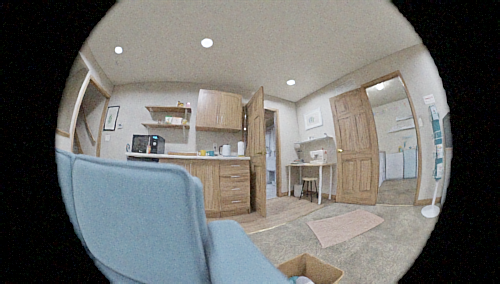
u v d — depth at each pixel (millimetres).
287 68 1896
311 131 2738
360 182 1494
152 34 764
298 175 2978
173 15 630
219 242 284
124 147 1464
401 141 1850
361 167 1512
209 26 978
